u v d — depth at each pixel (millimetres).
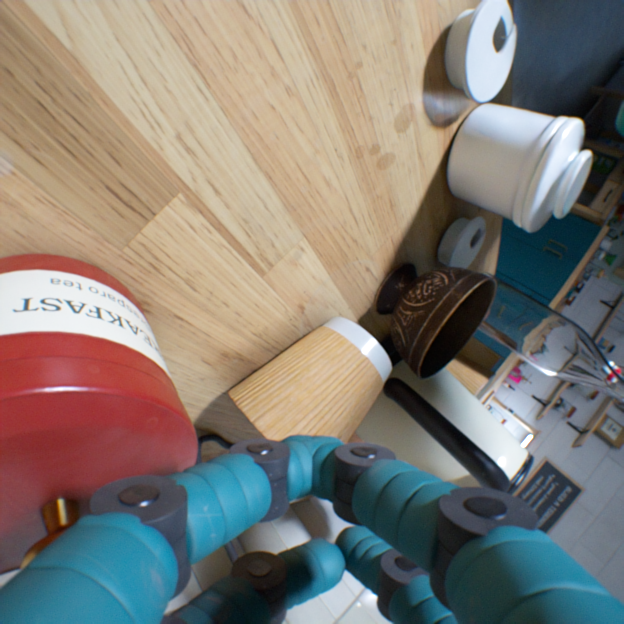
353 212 228
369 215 241
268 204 180
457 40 179
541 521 1727
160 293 169
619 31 2348
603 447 1771
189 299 183
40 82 86
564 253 1959
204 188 152
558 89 2185
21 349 73
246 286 205
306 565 79
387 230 266
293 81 146
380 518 58
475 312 319
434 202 287
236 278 196
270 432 192
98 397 78
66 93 94
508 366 1788
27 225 109
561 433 1944
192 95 123
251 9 114
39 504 78
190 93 122
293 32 131
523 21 1464
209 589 66
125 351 101
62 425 72
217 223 167
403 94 192
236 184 161
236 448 76
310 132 169
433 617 57
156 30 100
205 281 183
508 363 1796
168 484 54
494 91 212
